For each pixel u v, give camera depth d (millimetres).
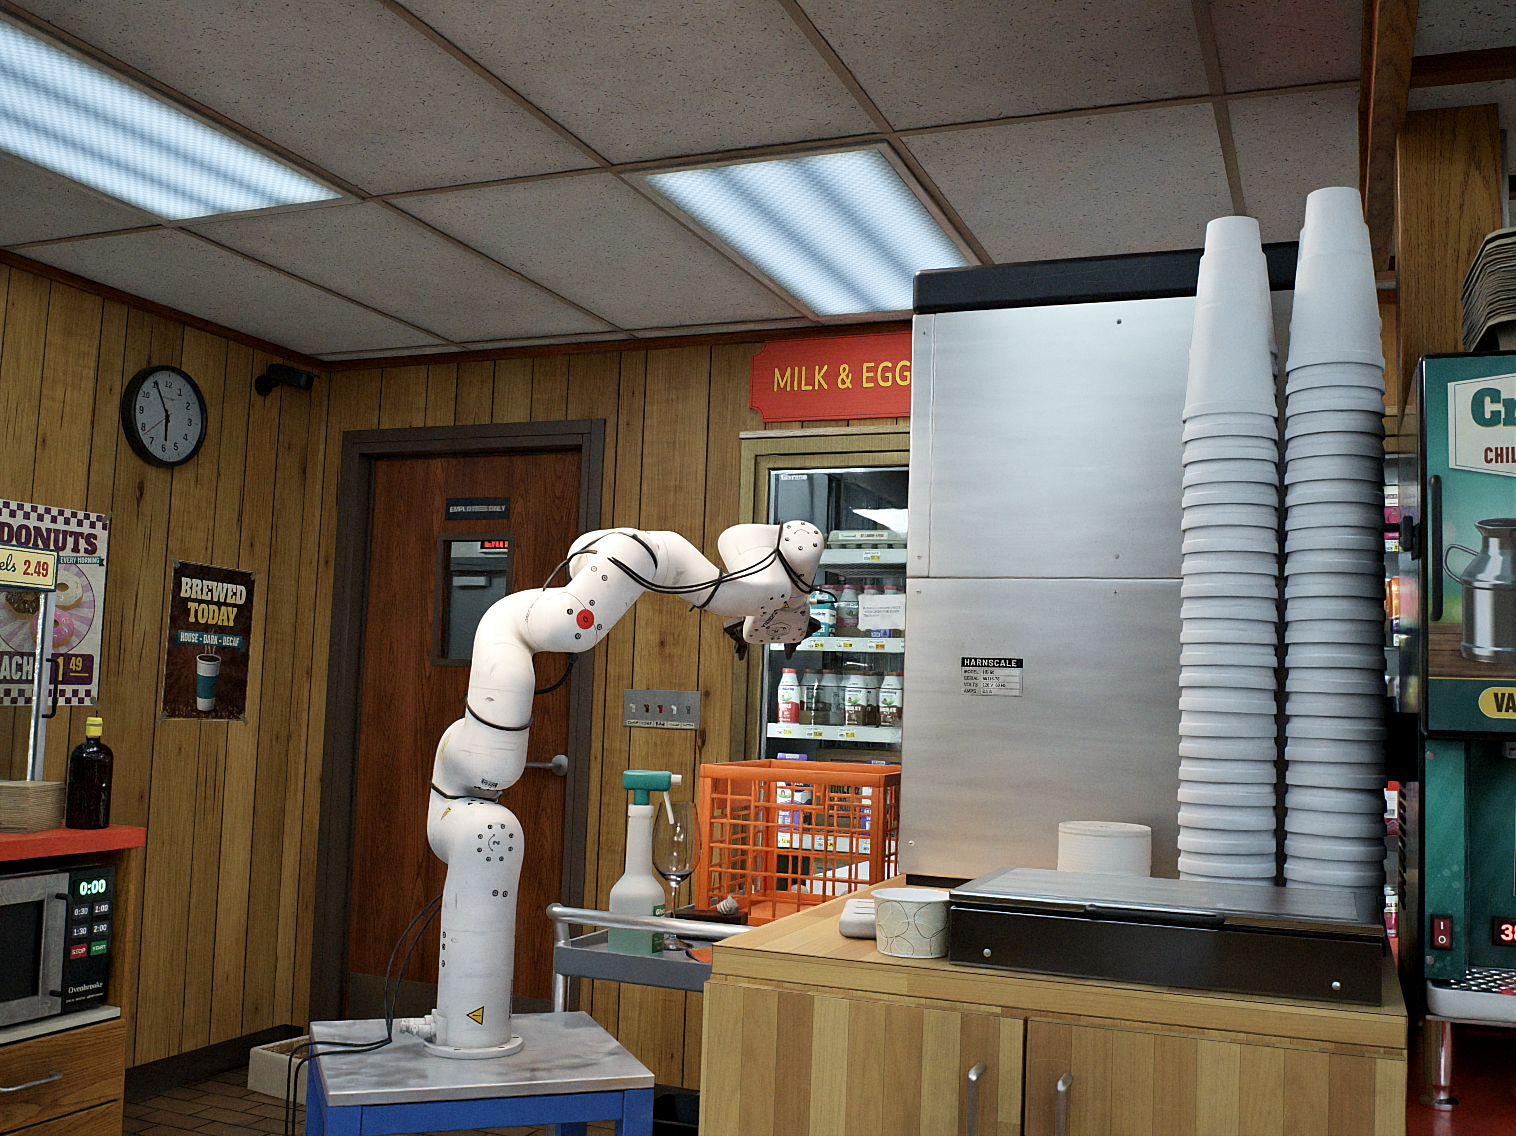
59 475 3831
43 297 3778
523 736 1828
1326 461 1562
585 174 2985
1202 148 2728
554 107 2656
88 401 3922
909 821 2011
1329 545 1549
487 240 3473
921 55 2385
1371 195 2083
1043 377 2000
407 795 4649
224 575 4414
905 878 2087
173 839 4213
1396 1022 1232
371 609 4775
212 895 4361
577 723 4343
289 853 4690
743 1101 1434
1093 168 2856
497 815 1789
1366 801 1521
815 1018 1414
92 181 3098
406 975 4584
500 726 1799
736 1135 1433
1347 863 1516
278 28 2354
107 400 3985
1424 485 1358
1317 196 1731
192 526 4291
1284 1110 1242
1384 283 3536
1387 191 2063
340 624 4713
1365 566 1542
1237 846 1560
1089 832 1700
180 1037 4229
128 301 4031
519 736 1821
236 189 3128
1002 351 2026
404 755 4668
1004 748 1970
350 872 4688
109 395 3991
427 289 3924
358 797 4722
